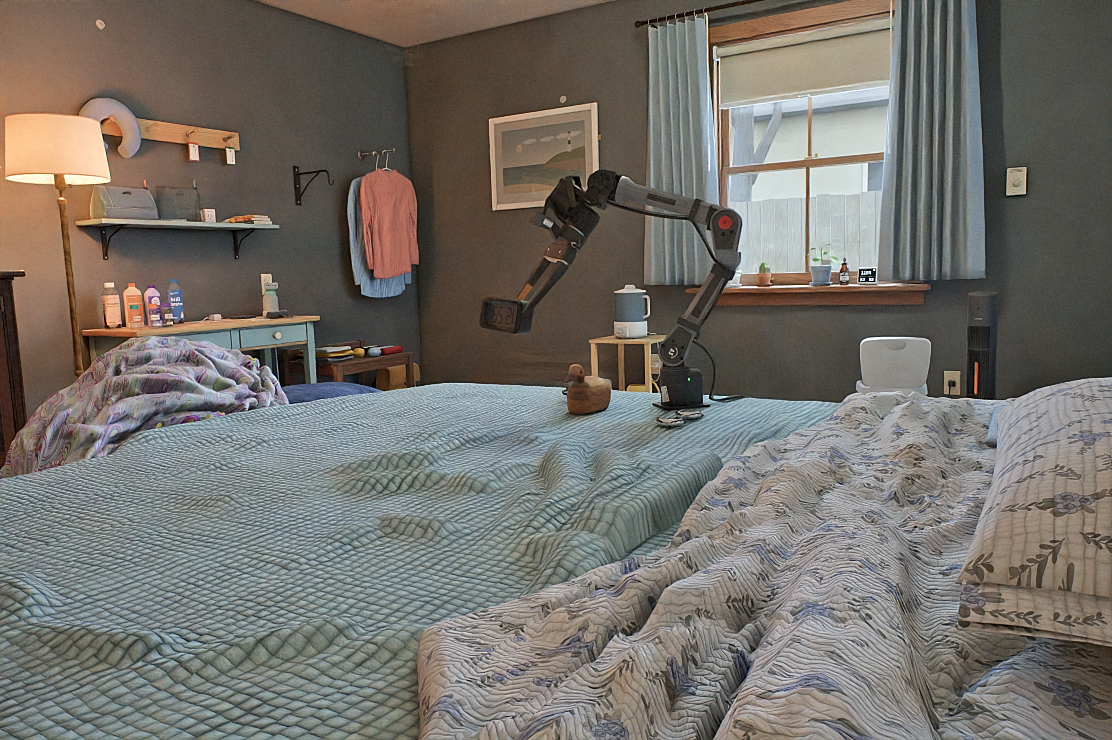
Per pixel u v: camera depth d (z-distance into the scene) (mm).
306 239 4684
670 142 4301
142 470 1329
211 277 4163
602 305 4787
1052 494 572
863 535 722
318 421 1717
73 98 3551
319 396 2207
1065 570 518
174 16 3943
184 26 3989
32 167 2888
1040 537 538
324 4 4430
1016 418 856
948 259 3650
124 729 558
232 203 4255
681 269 4367
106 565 884
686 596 619
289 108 4550
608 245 4720
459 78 5129
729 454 1303
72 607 774
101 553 925
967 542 791
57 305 3523
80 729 560
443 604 751
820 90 4015
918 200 3731
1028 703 499
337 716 566
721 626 623
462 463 1309
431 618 722
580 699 478
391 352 4708
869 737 373
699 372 1746
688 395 1731
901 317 3939
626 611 648
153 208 3715
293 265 4610
